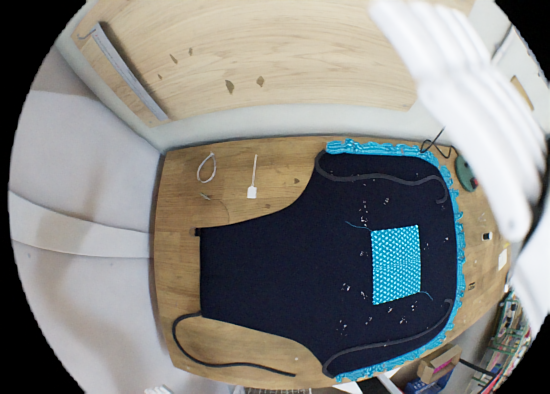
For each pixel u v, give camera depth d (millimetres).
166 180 464
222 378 300
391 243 404
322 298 375
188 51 194
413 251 395
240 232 420
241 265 399
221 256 405
